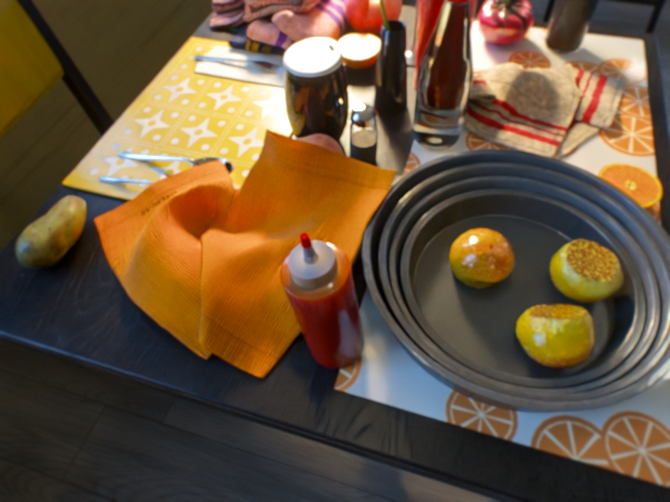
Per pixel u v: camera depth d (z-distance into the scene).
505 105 0.686
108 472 1.149
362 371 0.485
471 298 0.524
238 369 0.496
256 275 0.515
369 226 0.523
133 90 1.794
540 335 0.438
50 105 1.459
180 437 1.190
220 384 0.487
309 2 0.777
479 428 0.448
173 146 0.699
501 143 0.667
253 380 0.488
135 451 1.175
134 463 1.159
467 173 0.582
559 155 0.650
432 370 0.458
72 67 1.048
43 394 1.272
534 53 0.800
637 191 0.570
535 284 0.531
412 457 0.438
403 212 0.553
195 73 0.806
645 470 0.420
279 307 0.506
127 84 1.757
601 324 0.499
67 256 0.593
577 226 0.553
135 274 0.535
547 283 0.531
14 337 0.530
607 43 0.808
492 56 0.800
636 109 0.705
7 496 1.127
